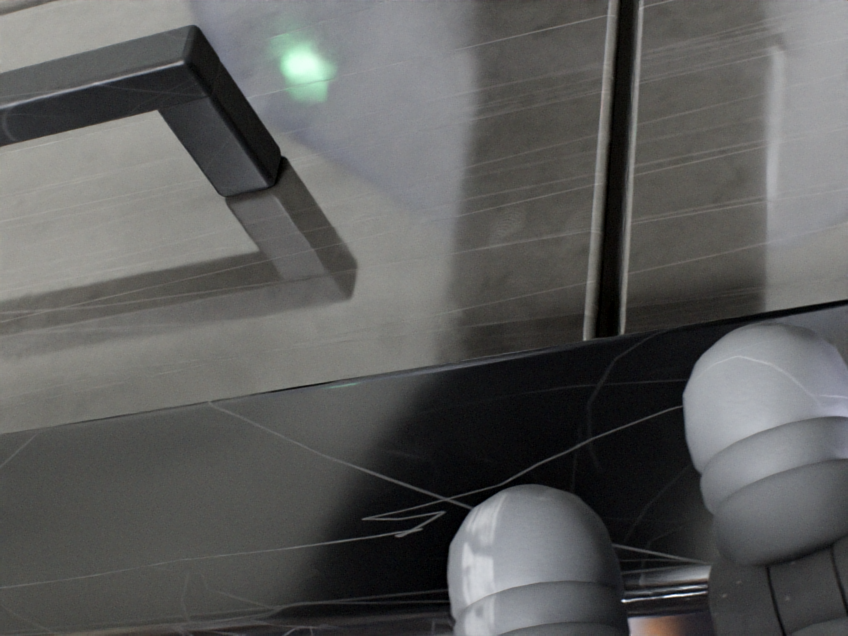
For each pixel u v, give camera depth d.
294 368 0.295
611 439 0.215
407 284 0.296
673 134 0.292
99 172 0.350
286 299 0.306
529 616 0.134
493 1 0.332
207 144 0.317
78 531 0.242
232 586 0.225
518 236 0.293
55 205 0.349
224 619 0.223
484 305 0.286
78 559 0.239
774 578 0.130
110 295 0.326
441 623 0.211
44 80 0.315
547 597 0.134
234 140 0.316
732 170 0.282
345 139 0.326
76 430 0.255
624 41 0.318
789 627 0.128
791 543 0.130
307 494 0.229
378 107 0.327
